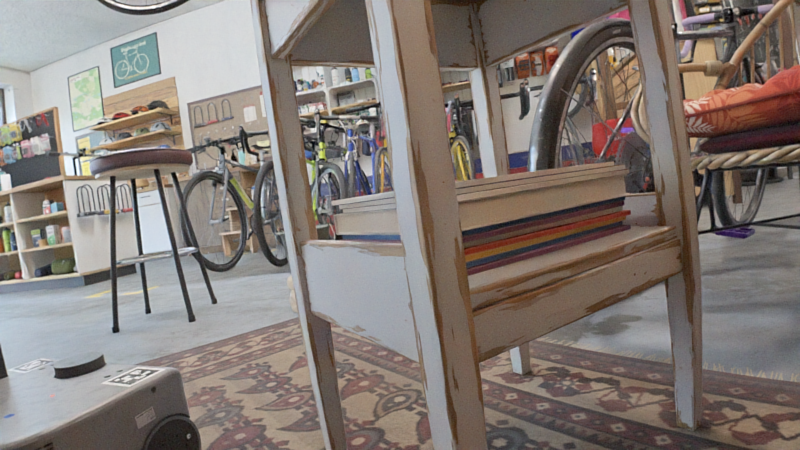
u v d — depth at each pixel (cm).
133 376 54.8
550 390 69.0
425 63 30.3
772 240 146.1
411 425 64.8
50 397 49.2
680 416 52.0
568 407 62.8
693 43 174.3
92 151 361.9
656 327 88.4
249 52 506.1
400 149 30.8
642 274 44.8
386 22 29.8
